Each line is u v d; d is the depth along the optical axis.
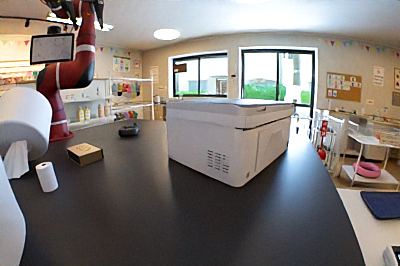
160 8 2.111
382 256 0.151
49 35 0.545
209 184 0.351
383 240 0.183
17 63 1.668
